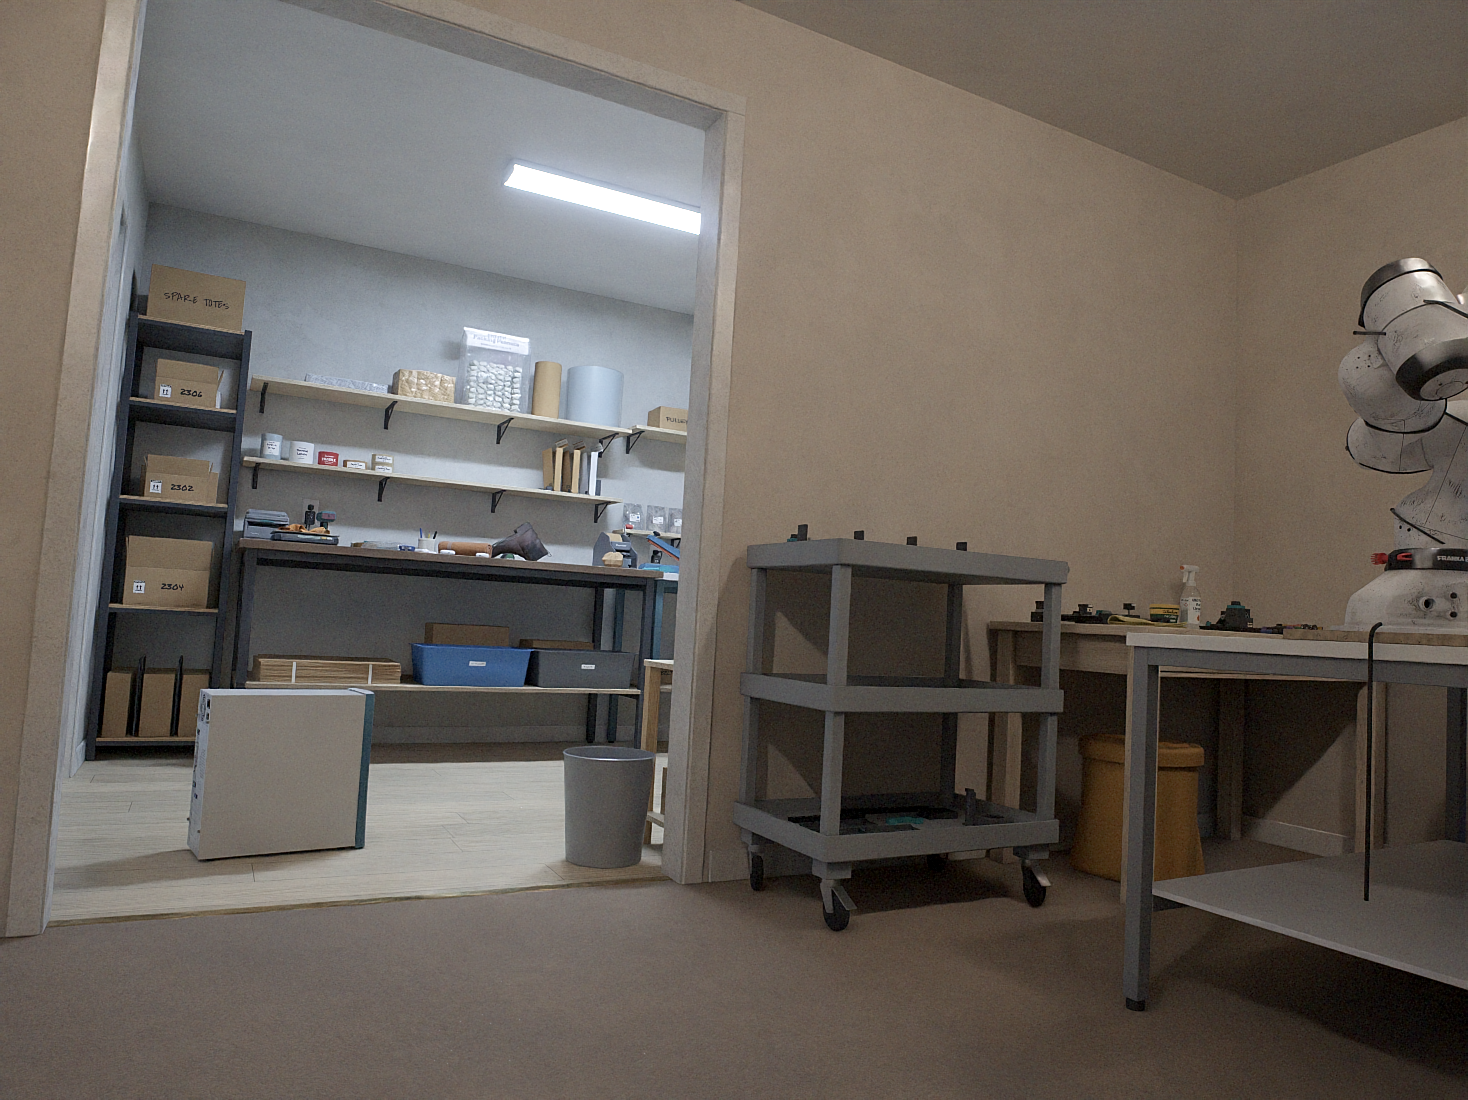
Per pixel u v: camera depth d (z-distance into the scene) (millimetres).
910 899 2549
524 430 5212
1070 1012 1828
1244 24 2727
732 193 2725
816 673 2808
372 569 4753
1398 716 3153
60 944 1868
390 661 4331
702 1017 1721
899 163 3025
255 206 4422
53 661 1937
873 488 2929
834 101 2917
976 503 3119
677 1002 1782
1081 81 3070
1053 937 2284
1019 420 3221
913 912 2433
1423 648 1458
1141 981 1850
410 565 4203
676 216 4175
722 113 2735
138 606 3936
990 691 2474
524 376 5090
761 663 2625
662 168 3848
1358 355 1462
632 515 5359
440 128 3609
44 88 1972
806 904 2455
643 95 2661
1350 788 3268
